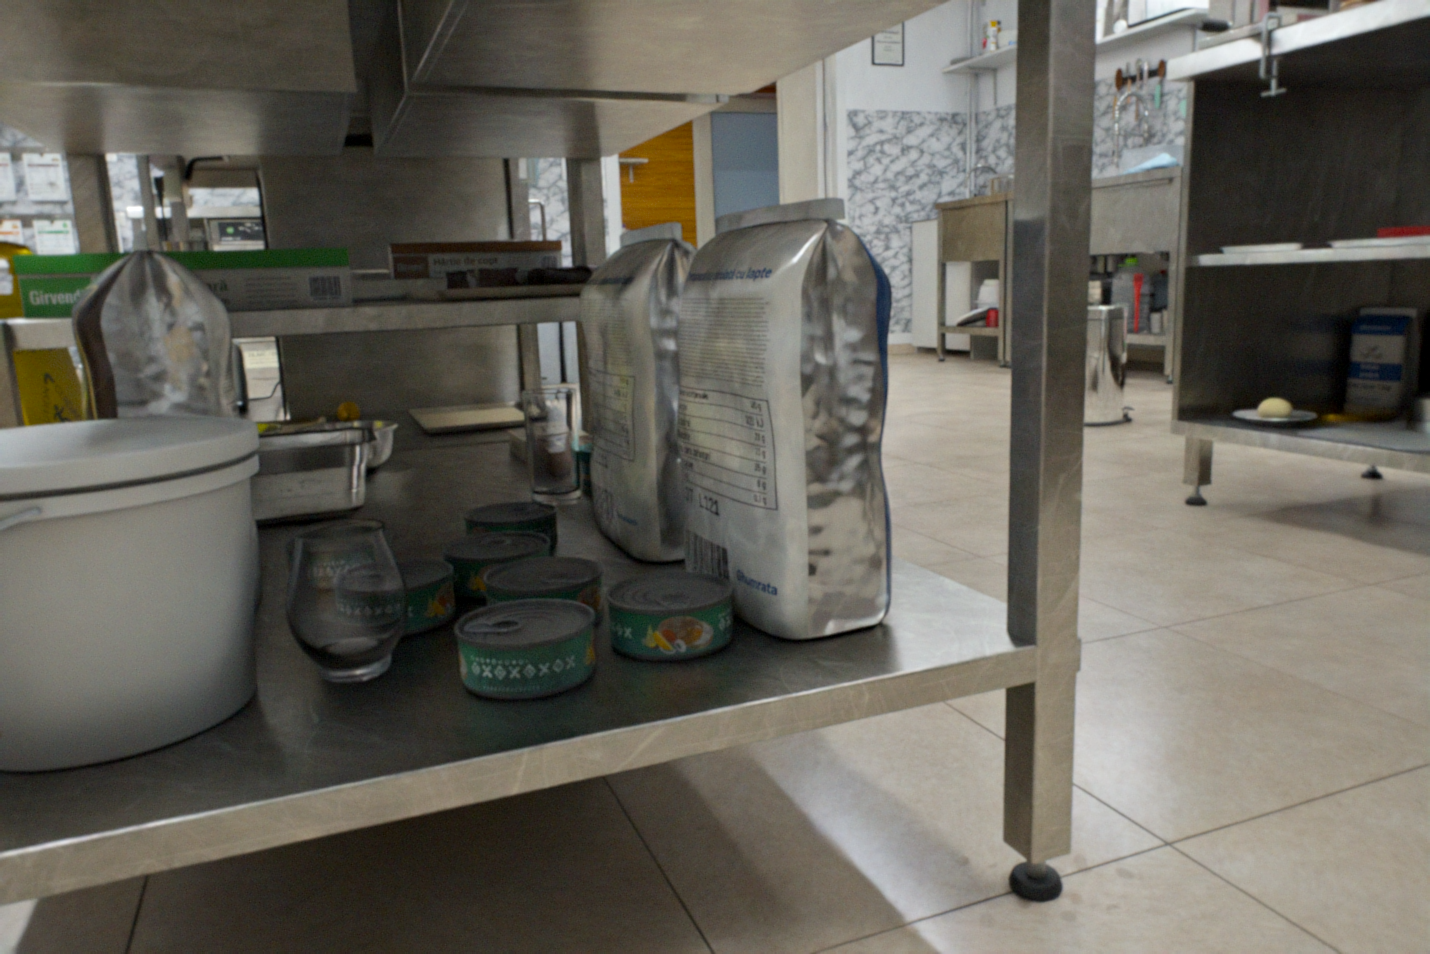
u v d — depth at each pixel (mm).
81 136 1383
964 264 5954
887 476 2577
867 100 6185
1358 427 1940
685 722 670
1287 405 2013
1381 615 1444
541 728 660
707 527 878
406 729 666
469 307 1205
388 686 740
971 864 874
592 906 834
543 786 640
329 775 606
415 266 1938
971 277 5926
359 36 1421
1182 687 1222
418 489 1480
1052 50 693
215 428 715
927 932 786
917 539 1953
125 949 801
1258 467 2516
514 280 1385
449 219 2469
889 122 6262
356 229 2394
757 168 8738
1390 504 2088
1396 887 820
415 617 848
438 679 750
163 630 639
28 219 4691
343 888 873
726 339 808
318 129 1399
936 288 6251
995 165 6367
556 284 1427
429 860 911
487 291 1320
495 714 684
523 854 915
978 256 5448
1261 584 1602
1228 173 2072
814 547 780
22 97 1113
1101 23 5282
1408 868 844
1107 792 984
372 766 616
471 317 1208
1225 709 1158
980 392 4308
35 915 850
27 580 593
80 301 821
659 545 1029
